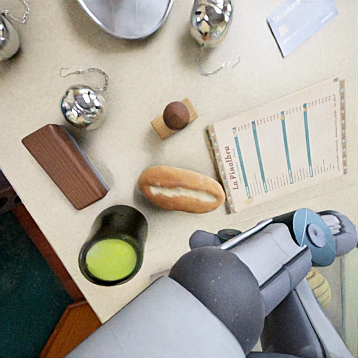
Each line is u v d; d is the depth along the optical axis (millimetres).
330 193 320
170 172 241
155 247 318
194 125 263
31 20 211
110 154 264
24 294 1102
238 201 297
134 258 225
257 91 258
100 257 215
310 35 242
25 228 1235
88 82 234
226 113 263
